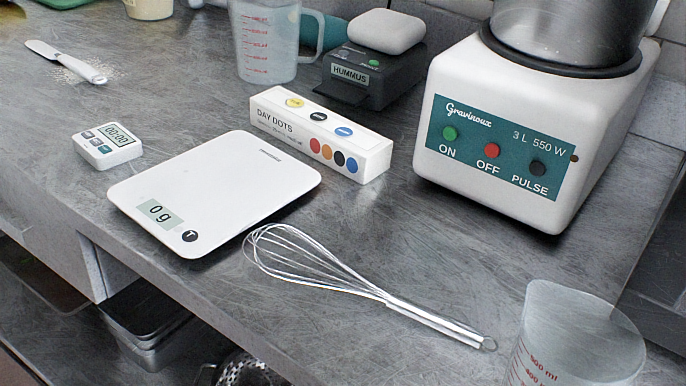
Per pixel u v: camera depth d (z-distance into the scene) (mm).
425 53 975
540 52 645
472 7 1010
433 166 731
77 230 726
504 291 626
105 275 799
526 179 658
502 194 688
